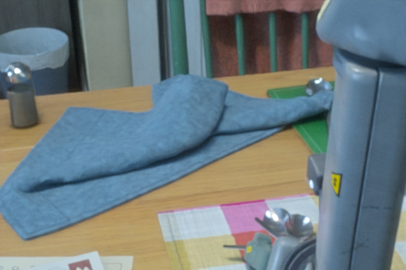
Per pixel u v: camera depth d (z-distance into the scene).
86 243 0.788
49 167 0.909
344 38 0.357
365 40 0.349
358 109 0.357
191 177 0.899
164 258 0.764
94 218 0.828
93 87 2.472
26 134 1.000
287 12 1.485
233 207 0.840
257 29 1.490
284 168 0.913
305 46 1.468
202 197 0.861
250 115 0.985
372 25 0.346
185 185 0.883
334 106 0.400
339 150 0.375
